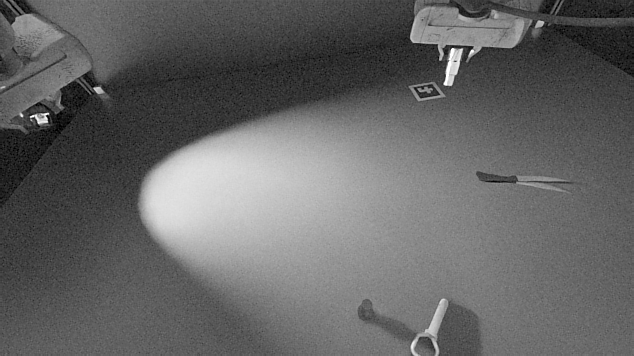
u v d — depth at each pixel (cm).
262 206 60.7
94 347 45.7
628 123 64.8
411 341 41.4
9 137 143.1
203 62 99.3
